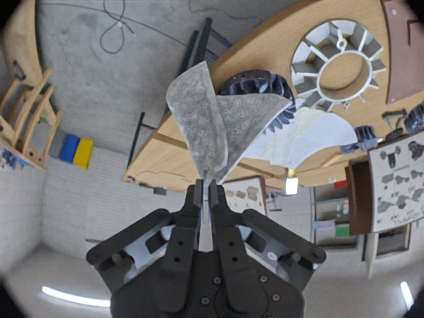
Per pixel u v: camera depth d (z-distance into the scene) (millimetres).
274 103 133
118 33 592
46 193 1515
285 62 137
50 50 421
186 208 86
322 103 184
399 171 188
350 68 109
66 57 587
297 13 75
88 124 1674
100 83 998
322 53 98
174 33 679
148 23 580
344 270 1272
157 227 72
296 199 2606
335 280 1303
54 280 570
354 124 216
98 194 2349
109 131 1911
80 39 506
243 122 138
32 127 628
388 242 1214
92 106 1300
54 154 1618
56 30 301
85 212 2076
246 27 627
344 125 226
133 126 1791
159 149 424
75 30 413
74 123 1603
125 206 2682
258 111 133
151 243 78
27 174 903
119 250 51
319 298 1039
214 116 141
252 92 171
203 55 427
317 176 677
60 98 1023
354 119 202
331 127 246
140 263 63
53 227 1431
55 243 1332
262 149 385
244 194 723
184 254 52
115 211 2510
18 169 518
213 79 178
